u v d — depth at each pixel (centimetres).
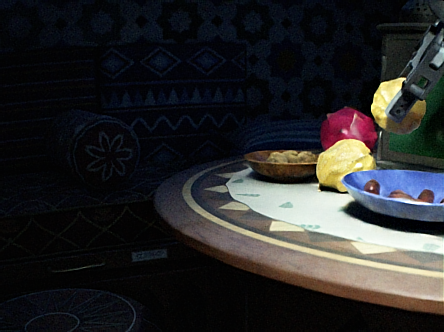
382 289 41.1
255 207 62.2
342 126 84.0
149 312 97.3
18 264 116.5
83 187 131.5
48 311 96.4
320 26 188.2
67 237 119.1
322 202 64.5
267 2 178.4
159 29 169.5
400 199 54.0
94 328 89.8
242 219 58.0
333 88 199.0
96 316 94.1
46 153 160.4
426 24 68.9
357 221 56.9
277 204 63.5
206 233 53.5
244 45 171.2
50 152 143.1
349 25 191.8
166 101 168.0
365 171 63.1
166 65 163.8
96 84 159.4
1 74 147.1
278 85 191.2
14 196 124.3
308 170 72.3
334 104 201.6
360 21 192.7
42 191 128.4
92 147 116.8
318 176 68.8
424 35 55.6
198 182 76.2
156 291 131.4
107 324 90.9
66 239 119.2
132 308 95.8
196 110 172.5
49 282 121.5
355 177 61.6
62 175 147.4
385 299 41.2
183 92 168.8
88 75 156.8
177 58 164.2
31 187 133.5
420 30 69.3
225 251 49.7
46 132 146.1
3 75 147.4
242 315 67.6
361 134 83.0
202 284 135.1
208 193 69.6
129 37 167.2
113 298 100.3
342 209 61.5
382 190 62.7
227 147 180.8
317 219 57.5
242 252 48.6
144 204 123.2
